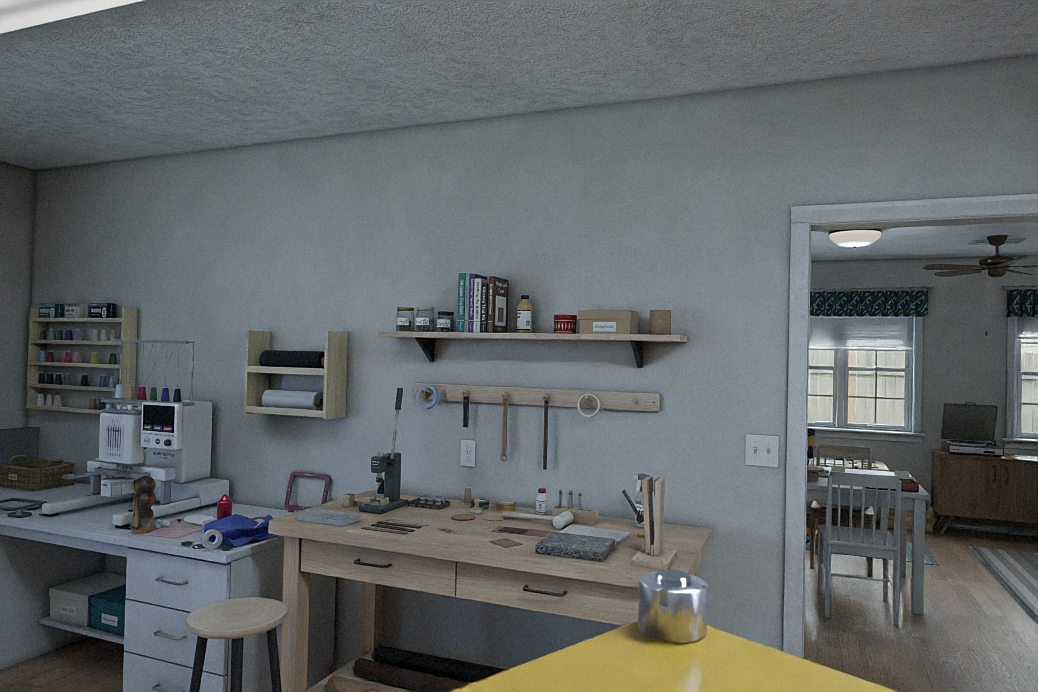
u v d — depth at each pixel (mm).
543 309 2918
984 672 3489
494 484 2984
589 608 2157
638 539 2429
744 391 2611
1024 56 2305
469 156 3063
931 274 6692
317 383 3341
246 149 3537
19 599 3333
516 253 2970
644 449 2747
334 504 2867
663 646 577
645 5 2032
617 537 2403
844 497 4460
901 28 2134
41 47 2420
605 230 2826
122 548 2884
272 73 2599
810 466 4693
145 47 2399
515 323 2964
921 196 2408
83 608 3343
